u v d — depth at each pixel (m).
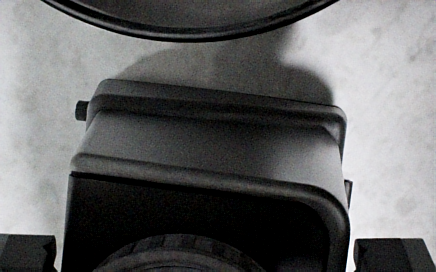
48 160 0.292
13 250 0.201
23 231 0.296
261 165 0.216
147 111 0.259
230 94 0.277
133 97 0.260
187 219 0.208
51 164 0.292
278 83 0.283
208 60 0.283
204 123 0.255
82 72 0.287
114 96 0.260
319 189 0.204
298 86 0.283
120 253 0.202
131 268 0.196
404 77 0.280
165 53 0.284
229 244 0.208
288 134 0.254
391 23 0.278
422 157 0.284
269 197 0.204
